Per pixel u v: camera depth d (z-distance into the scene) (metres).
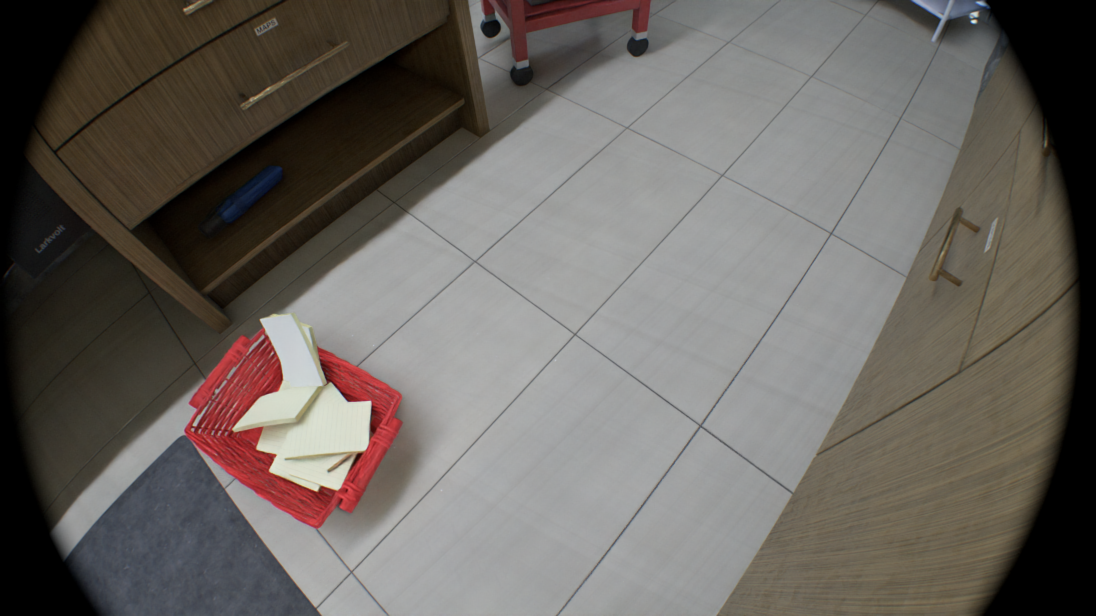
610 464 0.858
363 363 0.993
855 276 1.038
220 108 0.780
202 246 1.038
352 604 0.754
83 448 0.912
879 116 1.328
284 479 0.832
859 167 1.217
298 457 0.809
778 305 1.010
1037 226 0.420
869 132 1.290
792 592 0.469
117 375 1.006
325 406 0.872
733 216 1.146
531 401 0.929
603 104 1.396
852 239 1.092
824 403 0.891
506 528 0.811
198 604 0.748
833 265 1.057
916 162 1.222
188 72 0.703
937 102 1.364
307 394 0.880
